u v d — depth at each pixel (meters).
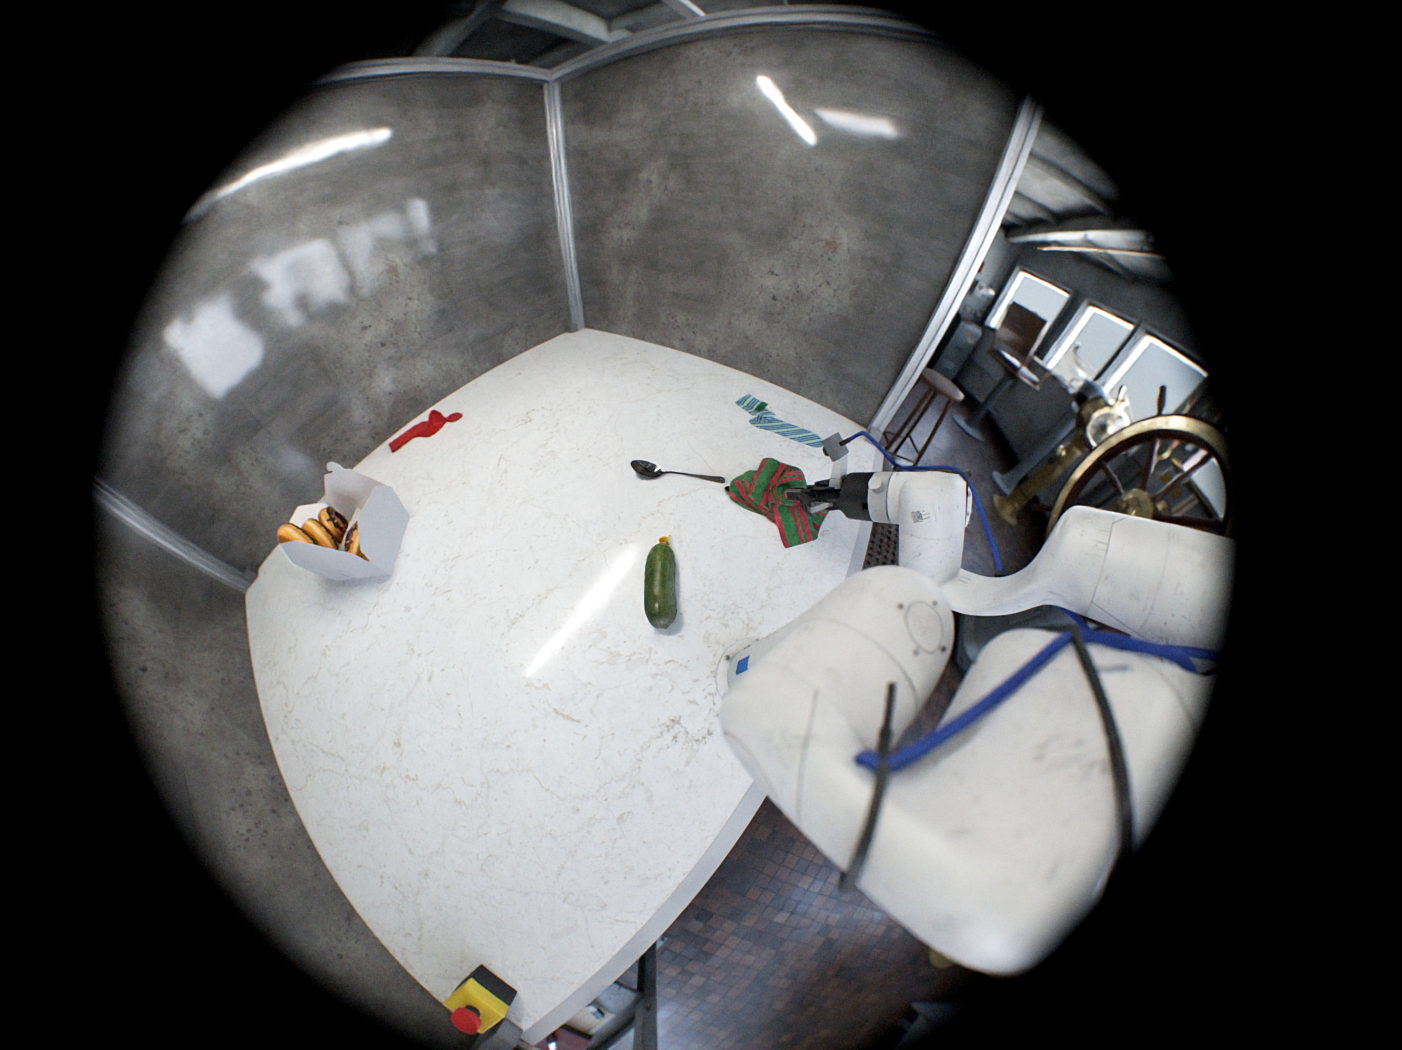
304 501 0.506
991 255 1.493
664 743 0.337
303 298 0.280
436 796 0.261
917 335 0.473
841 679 0.113
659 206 0.555
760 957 0.395
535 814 0.271
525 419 0.700
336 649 0.352
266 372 0.287
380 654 0.364
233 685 0.204
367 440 0.622
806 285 0.553
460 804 0.262
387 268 0.408
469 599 0.435
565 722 0.346
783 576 0.477
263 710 0.242
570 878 0.224
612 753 0.327
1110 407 0.545
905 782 0.063
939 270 0.339
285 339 0.293
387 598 0.421
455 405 0.758
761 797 0.295
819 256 0.479
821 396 0.762
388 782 0.254
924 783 0.059
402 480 0.584
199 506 0.221
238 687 0.214
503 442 0.650
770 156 0.338
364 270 0.364
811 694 0.111
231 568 0.327
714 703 0.368
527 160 0.449
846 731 0.092
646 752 0.330
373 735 0.289
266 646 0.315
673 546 0.504
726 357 0.856
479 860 0.220
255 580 0.392
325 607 0.392
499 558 0.480
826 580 0.473
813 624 0.153
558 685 0.374
